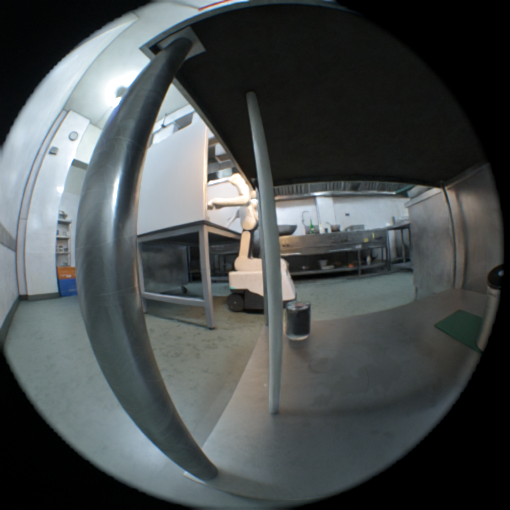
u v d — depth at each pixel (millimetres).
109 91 973
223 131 328
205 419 278
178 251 2140
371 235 2136
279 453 81
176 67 72
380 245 2080
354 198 2935
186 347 753
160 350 685
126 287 58
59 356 271
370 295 1200
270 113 269
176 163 1140
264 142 196
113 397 252
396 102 116
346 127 273
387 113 165
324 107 225
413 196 700
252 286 1308
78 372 268
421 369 103
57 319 609
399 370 149
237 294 1370
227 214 2375
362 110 195
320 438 91
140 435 144
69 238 2192
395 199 2548
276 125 310
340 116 240
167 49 55
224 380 491
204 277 1027
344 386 193
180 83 147
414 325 263
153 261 1657
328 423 117
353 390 171
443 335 125
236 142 379
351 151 374
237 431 136
